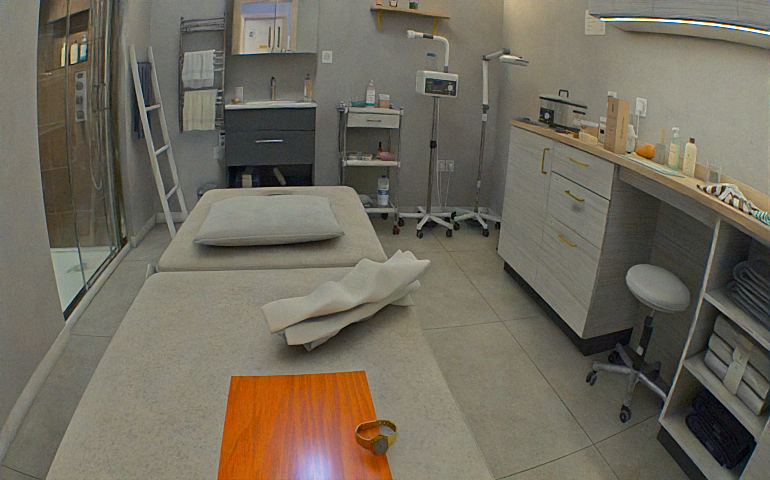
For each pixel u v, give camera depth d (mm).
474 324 2108
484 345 1940
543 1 2611
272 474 459
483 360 1831
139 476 401
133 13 2201
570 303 1897
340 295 723
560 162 1956
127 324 701
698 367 1099
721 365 1015
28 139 1149
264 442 505
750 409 846
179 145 2955
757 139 1044
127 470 402
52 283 1405
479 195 3719
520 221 2393
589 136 1765
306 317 675
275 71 2984
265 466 468
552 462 1271
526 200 2315
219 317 764
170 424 496
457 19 3176
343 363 682
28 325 1158
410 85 3270
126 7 2077
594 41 2118
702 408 1109
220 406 551
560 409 1522
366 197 3218
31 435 965
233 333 723
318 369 661
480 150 3299
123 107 2292
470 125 3494
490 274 2668
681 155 1535
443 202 3656
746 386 877
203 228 1018
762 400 791
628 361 1621
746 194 1127
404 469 490
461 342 1956
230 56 2854
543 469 1246
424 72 2879
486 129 3539
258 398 580
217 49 2808
